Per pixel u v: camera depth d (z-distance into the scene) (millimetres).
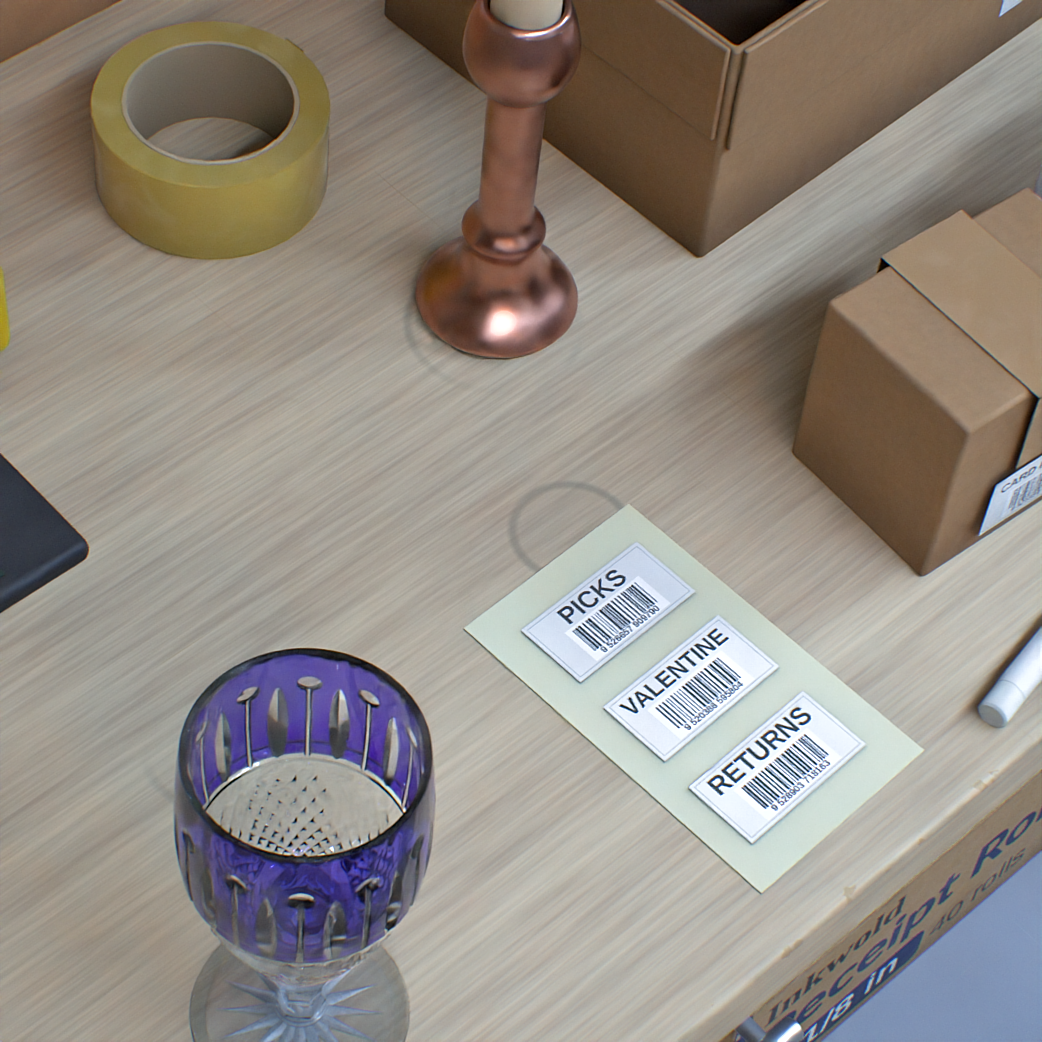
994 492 1140
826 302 1265
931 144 1335
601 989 1037
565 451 1198
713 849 1077
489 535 1166
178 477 1173
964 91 1360
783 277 1272
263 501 1169
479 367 1224
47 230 1256
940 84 1354
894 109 1332
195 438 1187
